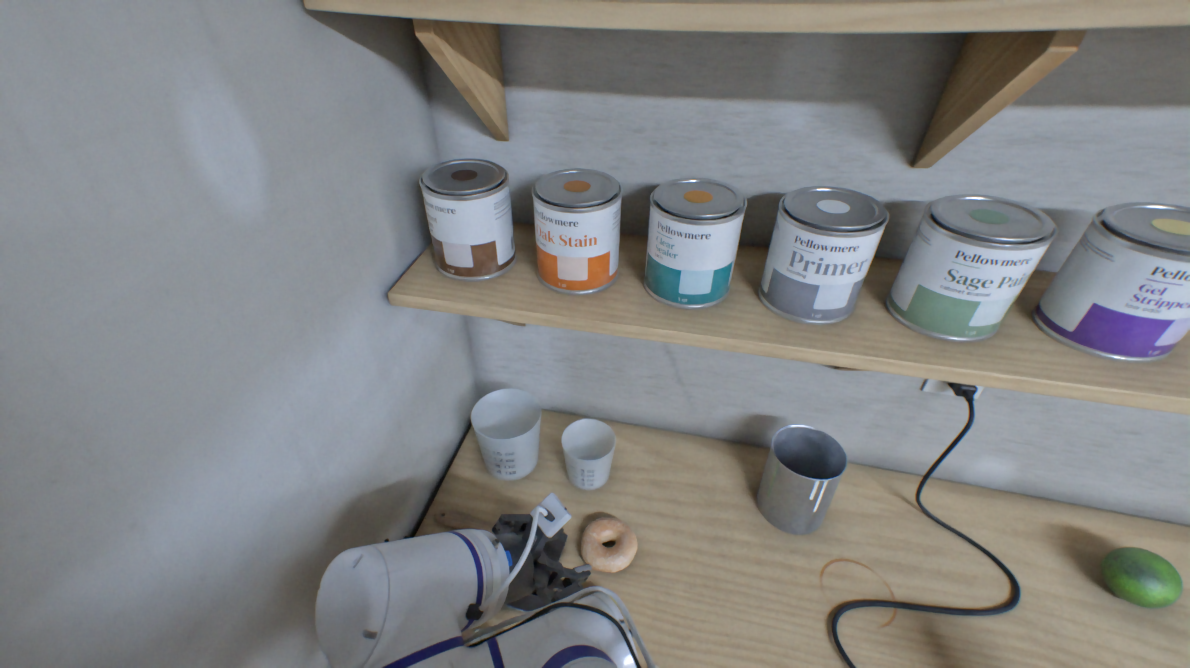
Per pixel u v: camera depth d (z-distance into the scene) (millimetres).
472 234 697
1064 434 882
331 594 549
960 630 800
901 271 658
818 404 952
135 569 456
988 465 949
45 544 393
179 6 429
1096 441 878
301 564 652
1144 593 794
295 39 537
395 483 838
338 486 697
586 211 643
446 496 960
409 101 736
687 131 731
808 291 638
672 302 688
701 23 463
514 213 860
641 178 782
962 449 941
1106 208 614
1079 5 414
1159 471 886
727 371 953
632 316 677
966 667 766
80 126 376
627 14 471
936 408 904
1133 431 855
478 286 729
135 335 425
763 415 994
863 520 923
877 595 832
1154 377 592
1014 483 959
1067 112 640
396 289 725
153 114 418
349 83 617
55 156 365
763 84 680
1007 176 687
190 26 438
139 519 452
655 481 978
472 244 706
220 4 460
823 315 653
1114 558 823
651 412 1052
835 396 934
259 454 560
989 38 560
